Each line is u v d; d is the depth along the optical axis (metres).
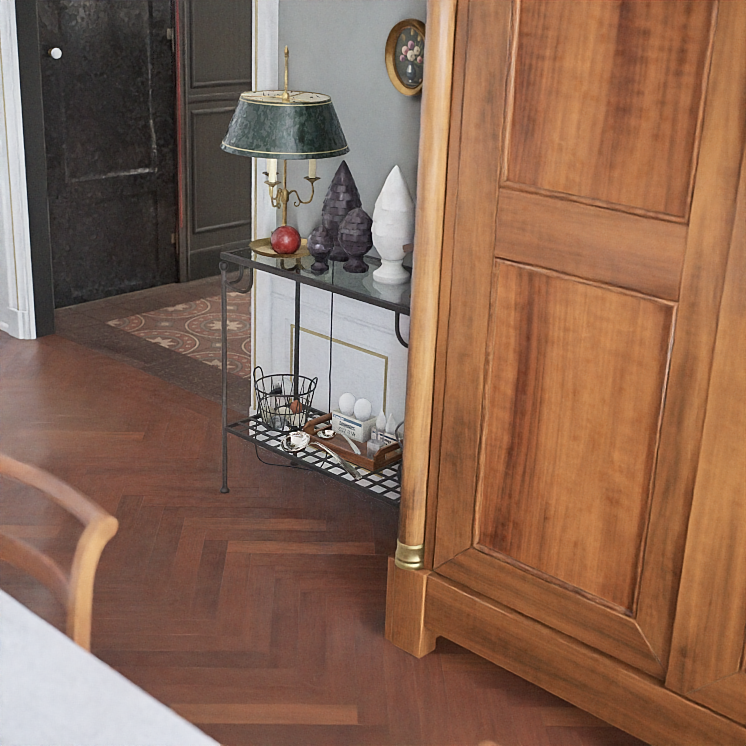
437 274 2.705
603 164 2.356
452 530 2.863
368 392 3.836
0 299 5.319
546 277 2.515
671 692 2.512
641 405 2.426
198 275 6.237
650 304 2.357
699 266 2.250
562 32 2.351
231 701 2.823
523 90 2.446
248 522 3.687
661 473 2.416
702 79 2.172
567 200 2.425
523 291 2.566
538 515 2.683
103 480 3.927
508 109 2.468
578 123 2.374
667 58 2.210
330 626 3.148
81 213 5.616
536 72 2.414
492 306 2.619
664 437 2.391
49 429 4.308
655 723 2.555
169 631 3.095
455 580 2.896
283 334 4.043
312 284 3.354
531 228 2.498
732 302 2.205
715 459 2.307
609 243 2.375
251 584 3.336
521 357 2.611
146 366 4.972
